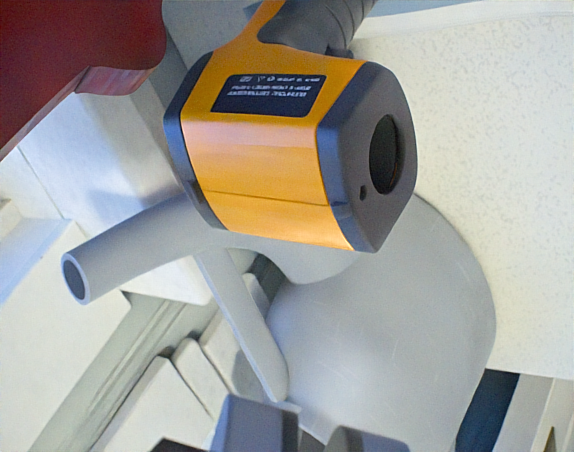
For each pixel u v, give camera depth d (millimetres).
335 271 333
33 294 316
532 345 399
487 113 309
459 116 320
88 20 98
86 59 96
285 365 324
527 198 328
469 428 783
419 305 337
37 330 318
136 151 280
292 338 327
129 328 382
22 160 326
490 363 435
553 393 539
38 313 318
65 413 346
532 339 395
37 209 356
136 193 283
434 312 341
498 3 265
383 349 319
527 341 399
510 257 362
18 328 309
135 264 255
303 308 328
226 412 57
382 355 319
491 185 336
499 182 332
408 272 341
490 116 309
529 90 287
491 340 393
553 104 284
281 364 321
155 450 54
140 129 282
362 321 321
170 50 398
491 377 831
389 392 319
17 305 308
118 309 359
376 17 305
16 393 307
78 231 336
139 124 281
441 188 358
